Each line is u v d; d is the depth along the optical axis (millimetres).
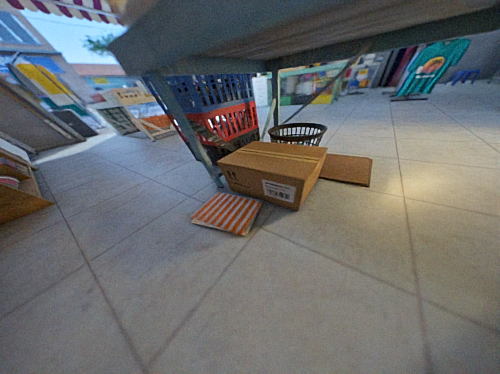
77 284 420
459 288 323
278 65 705
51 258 505
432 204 524
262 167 484
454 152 808
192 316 332
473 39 3131
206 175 893
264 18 160
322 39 472
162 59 276
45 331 338
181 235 528
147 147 1574
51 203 798
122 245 519
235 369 262
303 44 505
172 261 448
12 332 343
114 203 746
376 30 448
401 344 266
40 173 1245
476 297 308
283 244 456
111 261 471
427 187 600
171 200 715
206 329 311
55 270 465
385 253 401
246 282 378
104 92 1395
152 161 1198
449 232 431
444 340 265
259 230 510
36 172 1278
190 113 691
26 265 492
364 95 3279
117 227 598
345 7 270
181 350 289
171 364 275
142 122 1600
